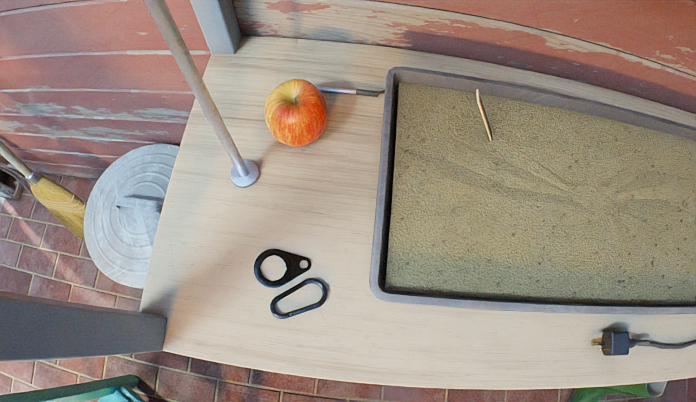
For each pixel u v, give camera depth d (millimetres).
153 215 810
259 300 396
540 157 405
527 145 409
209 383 1070
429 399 1067
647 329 384
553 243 370
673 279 355
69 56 586
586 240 370
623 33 407
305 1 458
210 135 463
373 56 511
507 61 513
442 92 432
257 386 1077
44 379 1034
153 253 410
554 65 499
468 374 371
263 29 515
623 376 365
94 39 542
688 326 383
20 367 1040
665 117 497
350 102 483
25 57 586
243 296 397
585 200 388
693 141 423
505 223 377
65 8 468
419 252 366
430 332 387
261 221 426
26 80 663
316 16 483
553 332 386
